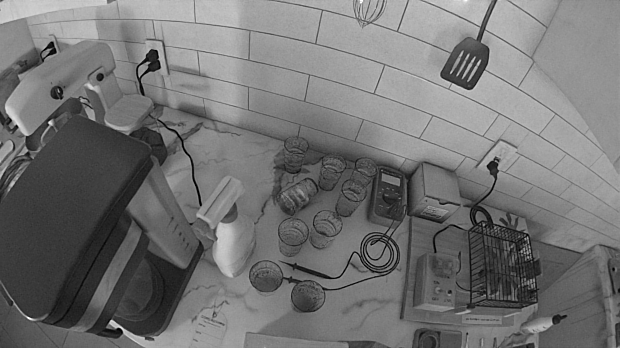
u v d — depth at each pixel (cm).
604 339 36.2
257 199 60.7
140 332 32.4
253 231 44.3
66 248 15.2
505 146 52.1
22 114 27.7
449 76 40.2
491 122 50.0
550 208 62.3
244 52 55.1
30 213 15.5
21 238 13.5
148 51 59.1
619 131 14.5
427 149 62.1
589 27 18.4
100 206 18.9
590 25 18.1
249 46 53.8
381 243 58.1
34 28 58.1
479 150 56.9
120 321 32.3
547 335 74.3
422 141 60.8
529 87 40.0
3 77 49.1
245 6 46.2
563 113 39.7
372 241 57.7
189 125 72.6
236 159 67.4
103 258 19.0
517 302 34.1
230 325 41.0
